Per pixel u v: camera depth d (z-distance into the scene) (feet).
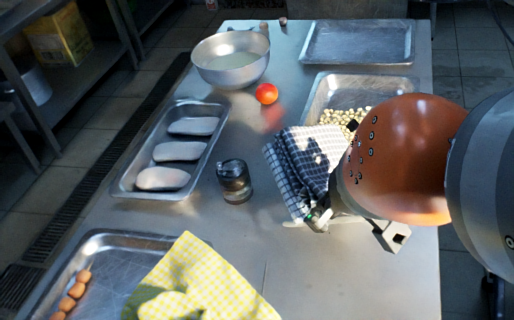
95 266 2.797
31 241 6.607
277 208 3.030
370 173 1.398
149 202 3.179
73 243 2.958
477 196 0.889
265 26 5.032
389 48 4.497
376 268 2.612
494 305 4.542
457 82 8.696
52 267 2.825
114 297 2.618
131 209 3.143
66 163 7.896
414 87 3.733
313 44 4.674
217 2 12.252
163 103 9.058
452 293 5.394
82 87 8.559
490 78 8.698
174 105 3.849
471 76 8.814
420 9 11.223
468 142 0.955
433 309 2.392
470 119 1.001
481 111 0.989
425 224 1.466
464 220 0.942
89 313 2.554
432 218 1.406
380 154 1.353
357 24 4.895
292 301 2.501
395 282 2.533
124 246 2.888
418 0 11.532
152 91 9.472
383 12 9.036
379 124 1.385
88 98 9.454
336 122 3.625
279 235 2.856
